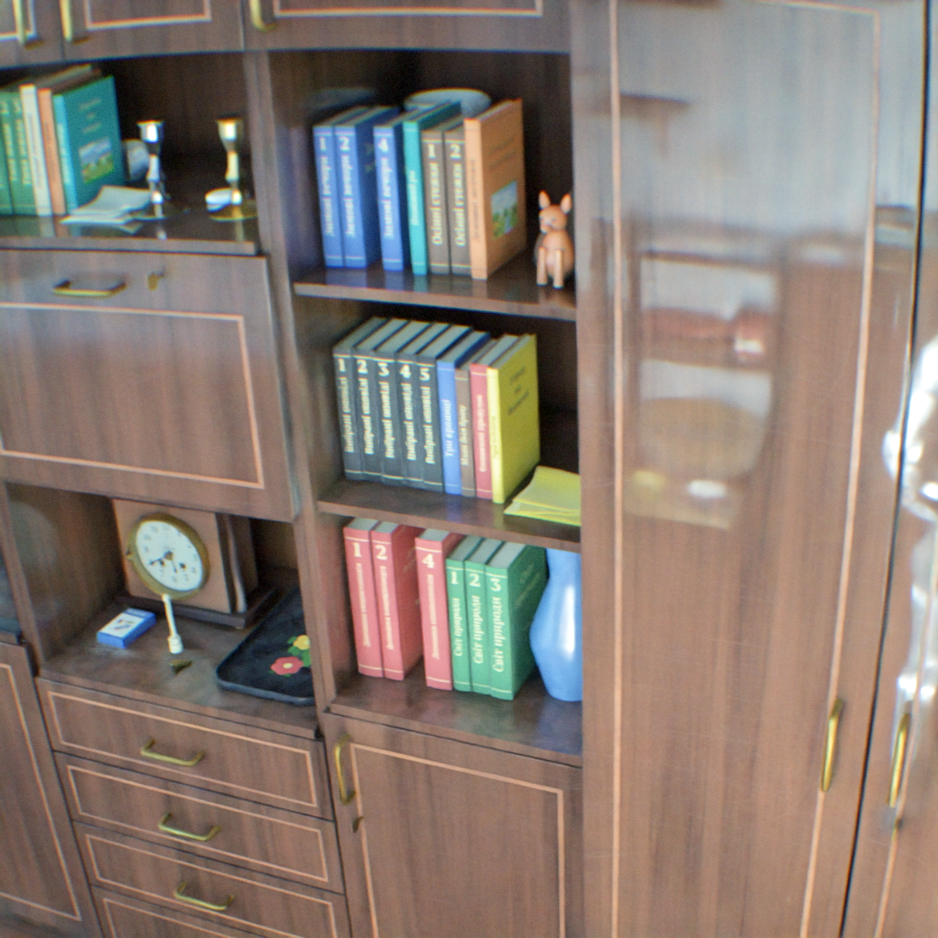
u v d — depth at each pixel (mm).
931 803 1773
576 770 2143
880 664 1692
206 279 1885
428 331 2046
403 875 2419
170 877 2673
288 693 2384
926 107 1306
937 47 1245
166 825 2588
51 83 1944
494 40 1542
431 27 1559
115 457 2132
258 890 2592
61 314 2010
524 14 1509
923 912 1876
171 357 1984
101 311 1980
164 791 2534
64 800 2669
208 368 1972
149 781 2536
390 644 2263
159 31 1679
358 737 2275
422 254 1863
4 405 2156
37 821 2742
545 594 2163
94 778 2593
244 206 1934
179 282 1904
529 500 2037
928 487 1534
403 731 2231
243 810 2481
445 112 1817
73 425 2126
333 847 2446
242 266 1853
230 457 2050
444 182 1798
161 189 1965
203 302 1909
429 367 1968
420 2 1543
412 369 1985
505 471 2034
